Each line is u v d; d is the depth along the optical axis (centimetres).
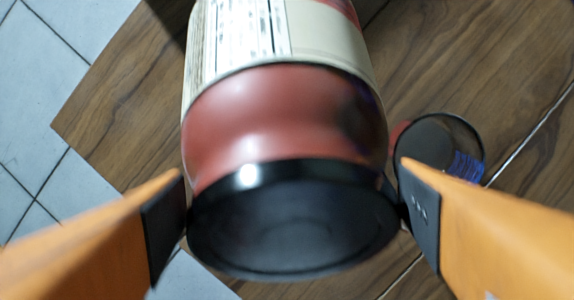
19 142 127.8
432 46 43.9
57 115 47.6
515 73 43.5
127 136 47.2
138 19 45.7
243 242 16.7
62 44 123.3
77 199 128.2
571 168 44.1
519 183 44.7
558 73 43.2
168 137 46.9
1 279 7.2
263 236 16.4
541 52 43.1
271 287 47.9
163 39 45.8
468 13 43.2
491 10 43.0
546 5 42.5
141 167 47.5
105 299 9.4
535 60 43.2
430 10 43.5
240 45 17.2
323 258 18.3
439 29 43.7
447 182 13.1
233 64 16.8
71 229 10.2
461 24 43.4
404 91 44.6
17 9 123.2
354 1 44.0
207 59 17.8
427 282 46.6
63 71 124.2
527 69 43.4
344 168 14.5
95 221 10.8
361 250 18.1
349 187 14.5
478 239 9.8
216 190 14.6
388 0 44.1
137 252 11.7
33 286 7.2
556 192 44.5
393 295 47.0
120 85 46.6
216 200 14.5
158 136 46.9
